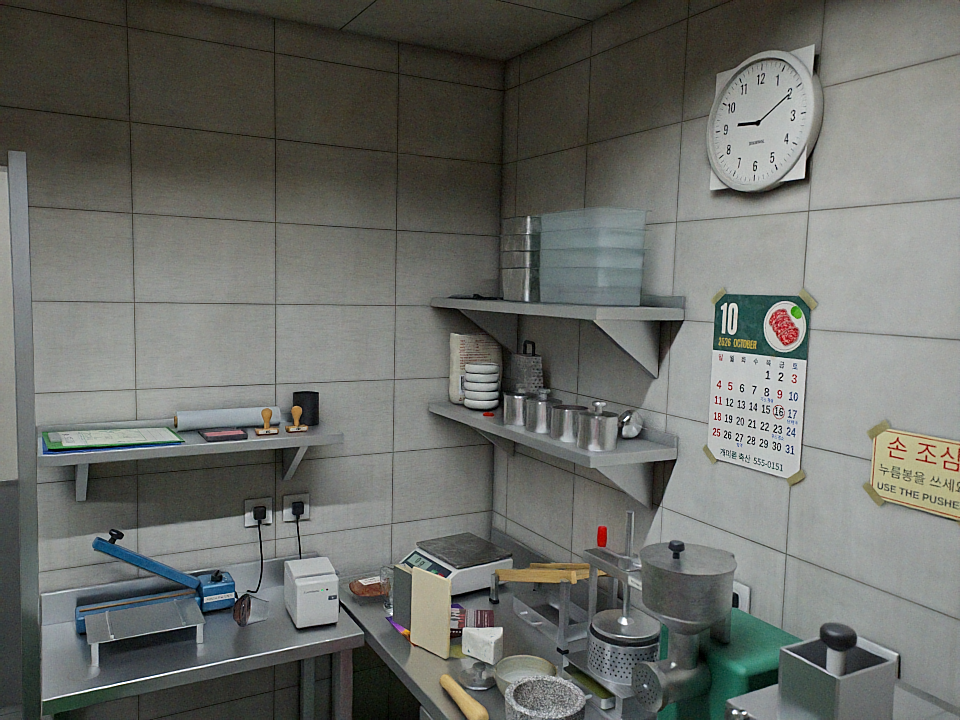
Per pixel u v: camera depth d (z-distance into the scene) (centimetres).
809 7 169.2
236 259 240.3
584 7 222.6
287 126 243.7
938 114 146.0
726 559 158.3
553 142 252.7
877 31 156.0
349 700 226.7
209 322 238.4
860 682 117.7
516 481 277.7
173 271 232.2
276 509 253.9
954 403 144.5
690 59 199.5
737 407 187.9
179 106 228.7
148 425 231.9
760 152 177.8
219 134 234.6
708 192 195.0
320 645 217.4
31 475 220.0
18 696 344.0
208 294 237.5
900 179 152.3
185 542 241.5
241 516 248.8
